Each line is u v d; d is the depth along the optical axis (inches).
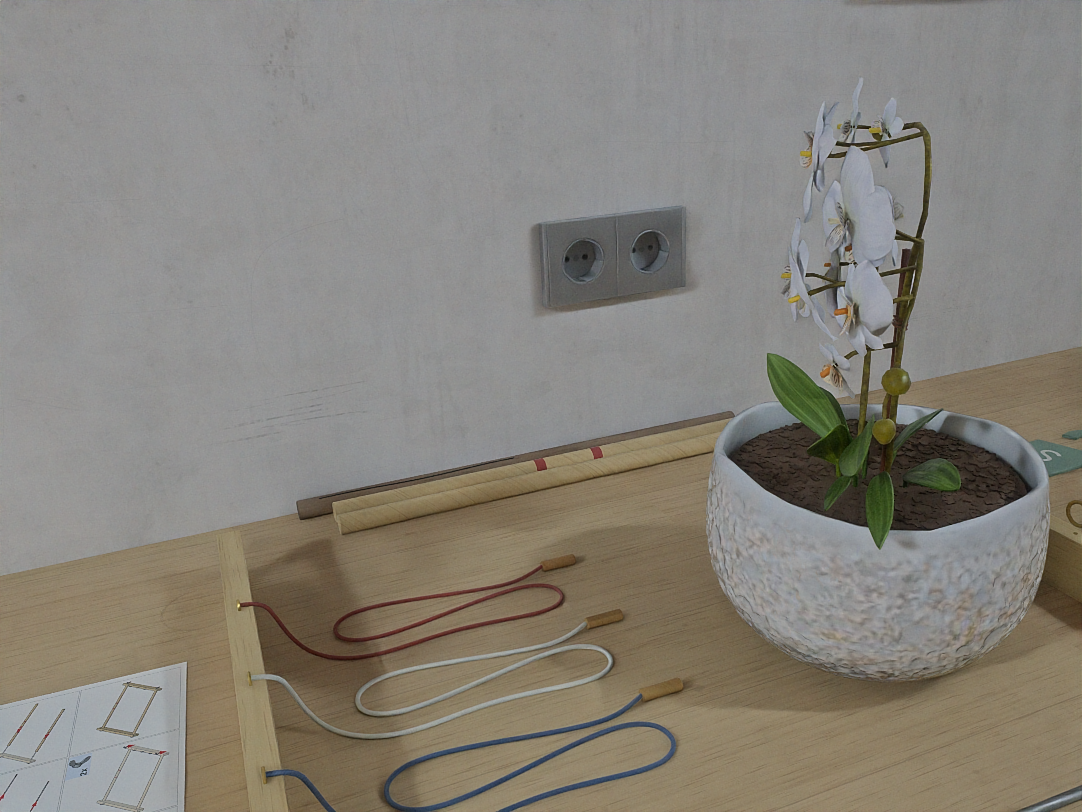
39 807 20.38
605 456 35.38
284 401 31.76
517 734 21.79
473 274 32.79
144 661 25.25
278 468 32.46
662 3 32.13
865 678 22.16
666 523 30.96
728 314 37.36
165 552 30.89
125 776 21.14
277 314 30.71
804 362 39.61
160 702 23.54
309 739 22.01
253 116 28.49
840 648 21.33
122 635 26.47
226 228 29.25
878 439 18.53
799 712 22.00
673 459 35.41
